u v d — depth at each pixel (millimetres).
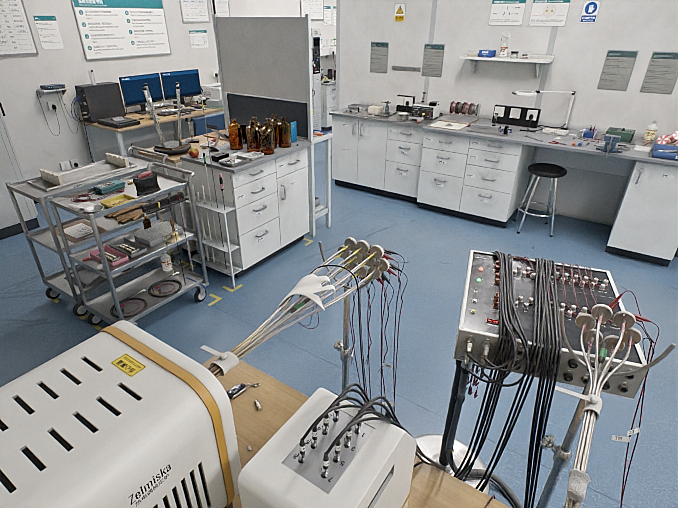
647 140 3579
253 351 2595
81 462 577
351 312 2939
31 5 4135
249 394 1280
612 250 3664
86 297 2848
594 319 1077
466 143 3931
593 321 1078
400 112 4439
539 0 3778
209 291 3161
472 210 4156
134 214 3114
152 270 3422
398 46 4641
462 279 3311
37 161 4548
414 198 4655
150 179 2509
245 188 3020
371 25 4715
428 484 1035
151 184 2522
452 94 4523
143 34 5085
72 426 626
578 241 3876
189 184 2645
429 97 4672
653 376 2419
